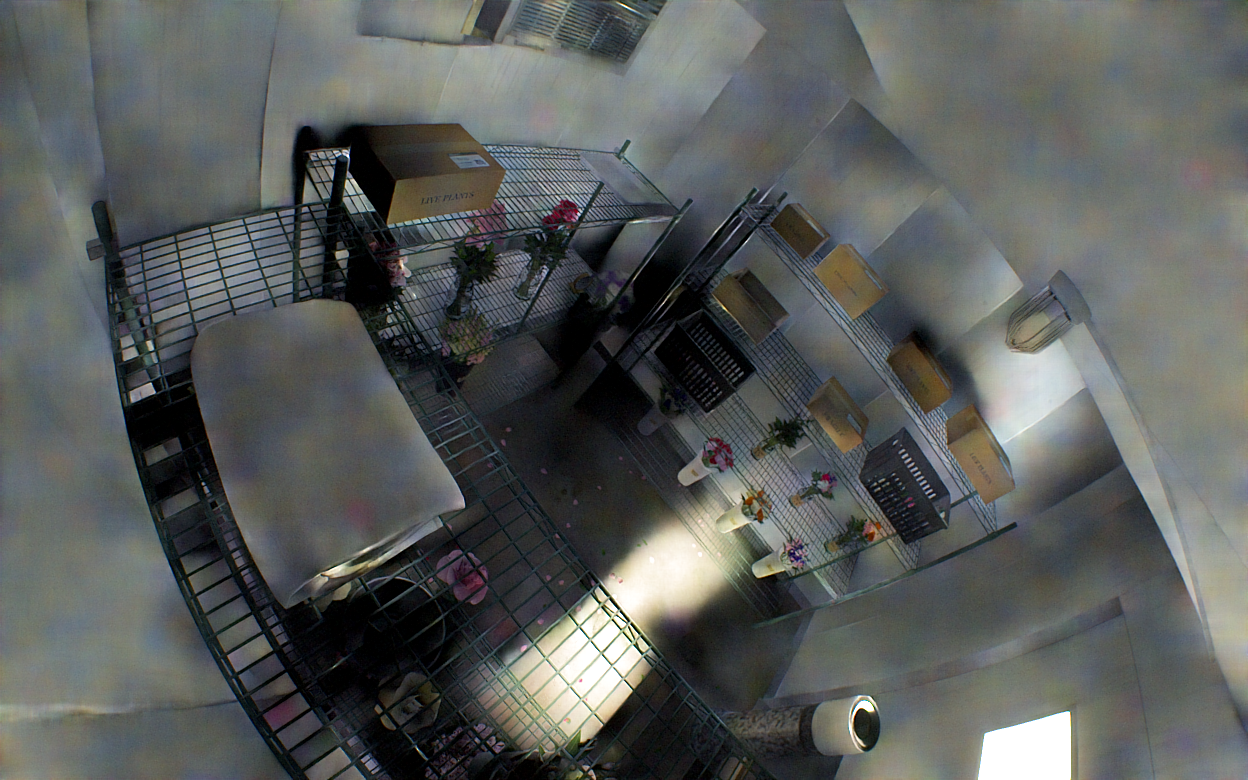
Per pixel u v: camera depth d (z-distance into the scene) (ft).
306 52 2.382
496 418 8.095
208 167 2.475
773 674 7.953
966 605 5.507
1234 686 1.045
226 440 1.240
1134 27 0.269
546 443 8.381
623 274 8.287
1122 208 0.745
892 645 6.168
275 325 1.529
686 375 7.618
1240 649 0.878
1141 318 1.085
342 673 4.557
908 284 6.035
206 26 1.615
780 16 3.394
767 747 5.249
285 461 1.260
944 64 1.246
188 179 2.393
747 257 7.551
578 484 8.248
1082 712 2.635
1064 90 0.621
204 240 2.931
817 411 6.495
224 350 1.304
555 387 9.195
